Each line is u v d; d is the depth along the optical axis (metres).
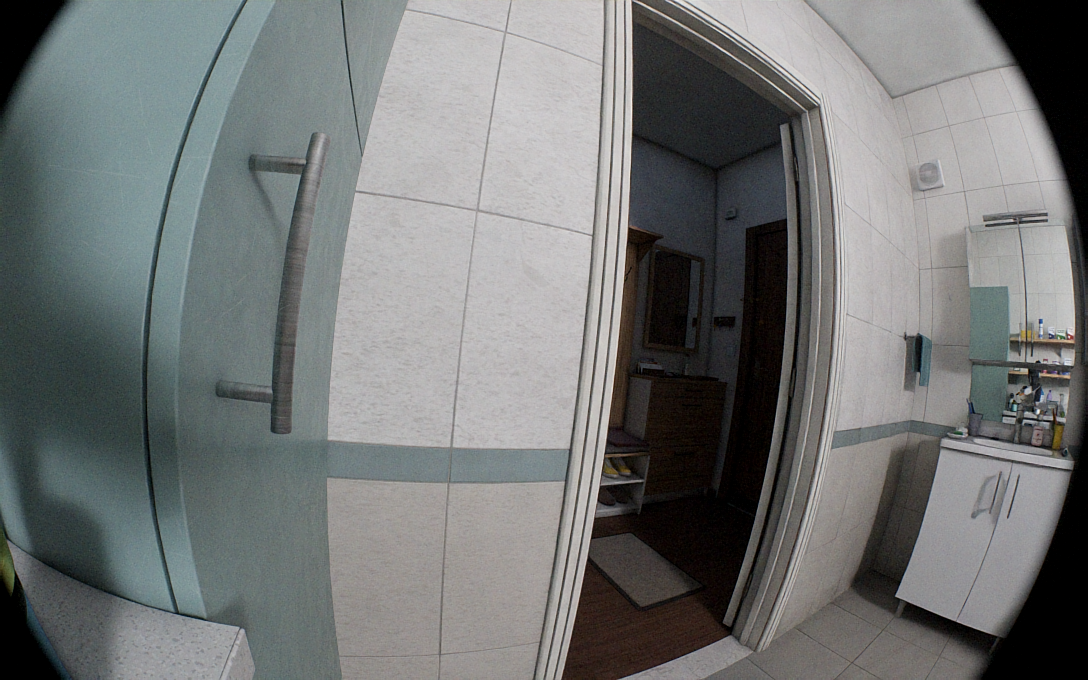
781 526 1.026
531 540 0.662
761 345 2.401
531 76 0.629
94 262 0.105
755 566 1.098
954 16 0.533
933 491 0.929
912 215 1.325
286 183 0.232
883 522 1.315
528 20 0.622
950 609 0.660
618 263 0.682
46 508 0.090
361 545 0.562
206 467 0.152
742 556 1.700
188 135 0.120
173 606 0.118
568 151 0.658
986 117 0.777
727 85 1.812
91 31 0.079
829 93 1.016
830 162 0.965
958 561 0.719
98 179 0.102
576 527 0.673
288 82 0.184
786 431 1.131
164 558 0.121
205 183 0.126
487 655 0.642
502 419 0.636
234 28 0.120
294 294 0.177
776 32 0.909
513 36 0.613
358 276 0.552
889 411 1.205
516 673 0.666
